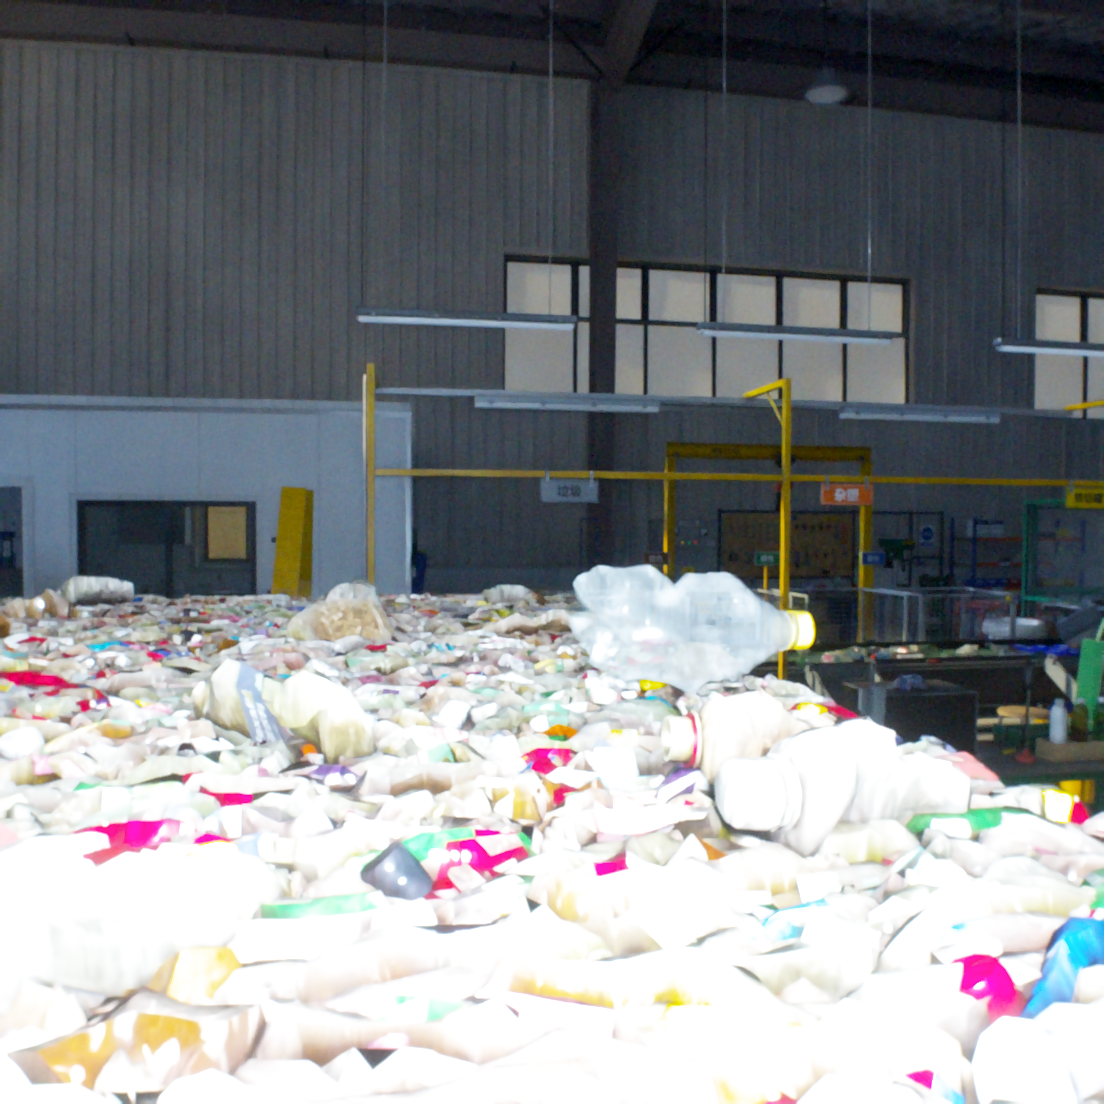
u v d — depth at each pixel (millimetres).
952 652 6281
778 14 11070
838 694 5257
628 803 422
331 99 11018
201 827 390
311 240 11040
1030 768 3300
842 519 12132
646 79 11501
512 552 11604
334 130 11050
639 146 11693
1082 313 13054
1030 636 8343
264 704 550
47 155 10510
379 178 11163
